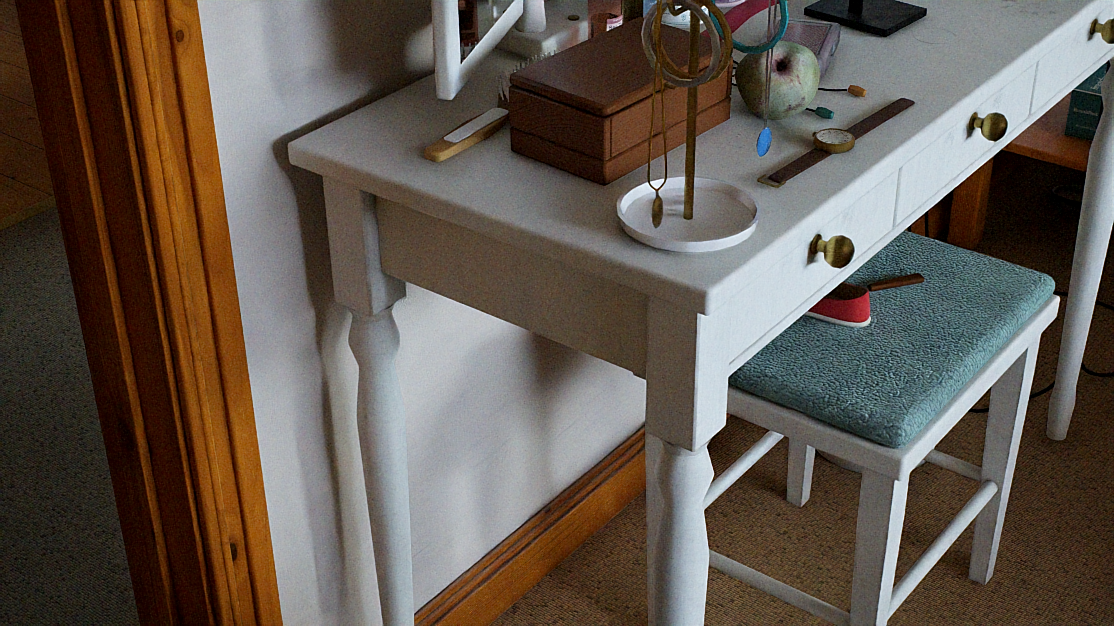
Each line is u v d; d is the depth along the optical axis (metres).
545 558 2.046
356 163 1.381
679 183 1.321
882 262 1.848
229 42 1.355
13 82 3.473
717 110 1.428
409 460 1.763
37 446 2.319
